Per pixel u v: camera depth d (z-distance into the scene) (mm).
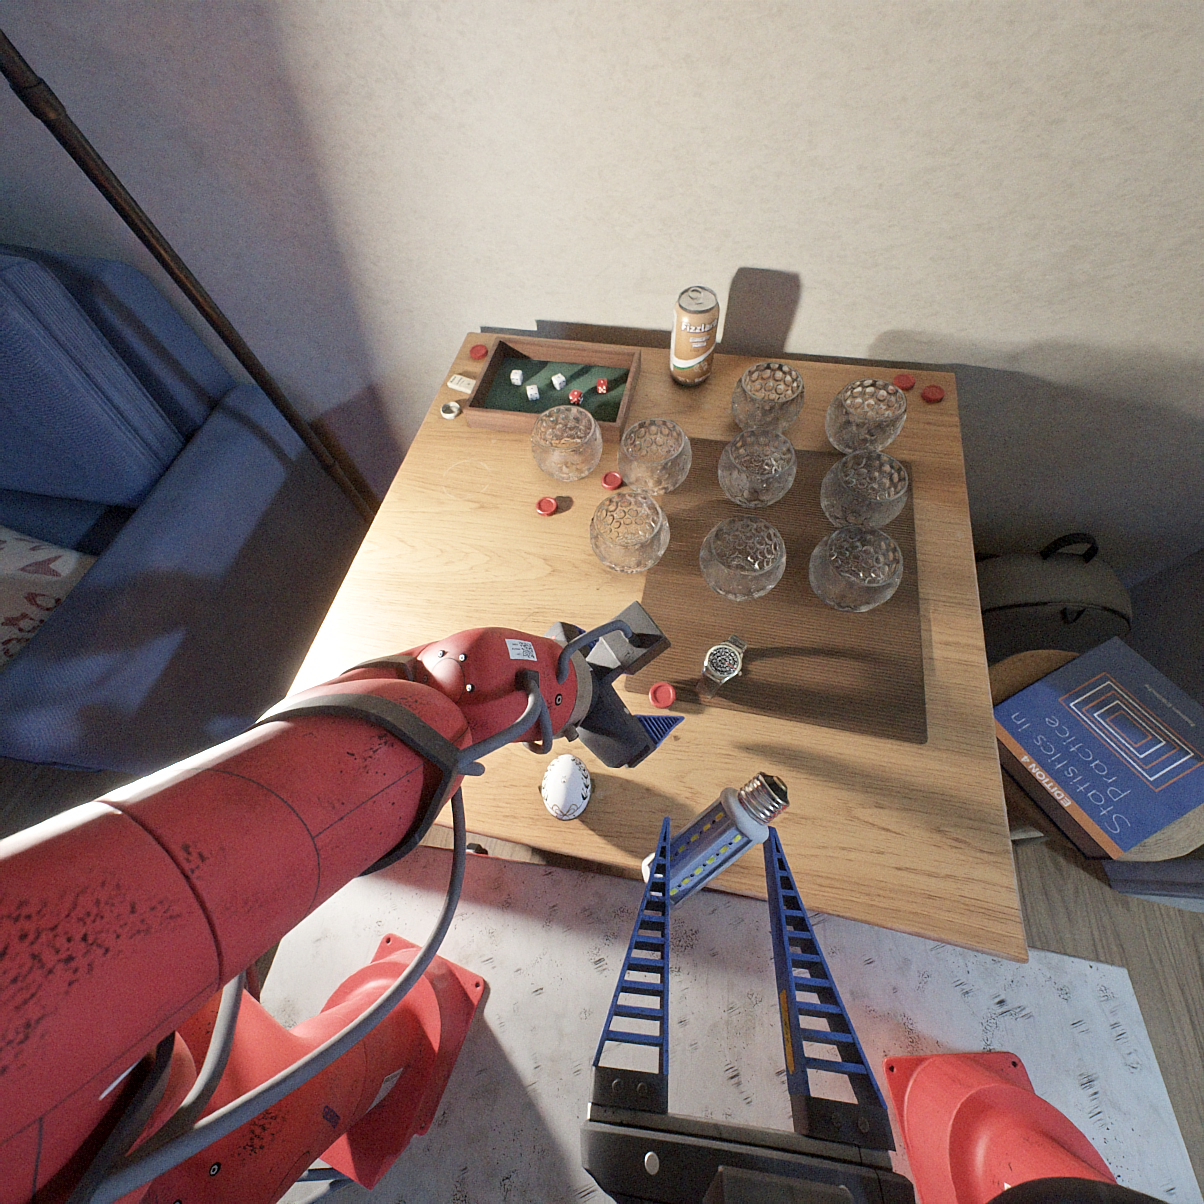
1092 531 1069
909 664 590
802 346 837
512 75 624
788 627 617
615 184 693
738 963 559
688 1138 222
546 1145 505
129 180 837
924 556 655
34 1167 149
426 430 795
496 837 533
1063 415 860
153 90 726
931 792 531
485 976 564
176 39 674
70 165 841
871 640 605
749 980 552
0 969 132
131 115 759
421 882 608
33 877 145
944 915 484
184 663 975
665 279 786
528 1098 519
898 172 631
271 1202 312
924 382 789
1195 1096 984
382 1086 425
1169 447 881
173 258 669
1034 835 1045
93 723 847
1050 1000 538
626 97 619
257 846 177
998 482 1002
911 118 592
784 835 520
